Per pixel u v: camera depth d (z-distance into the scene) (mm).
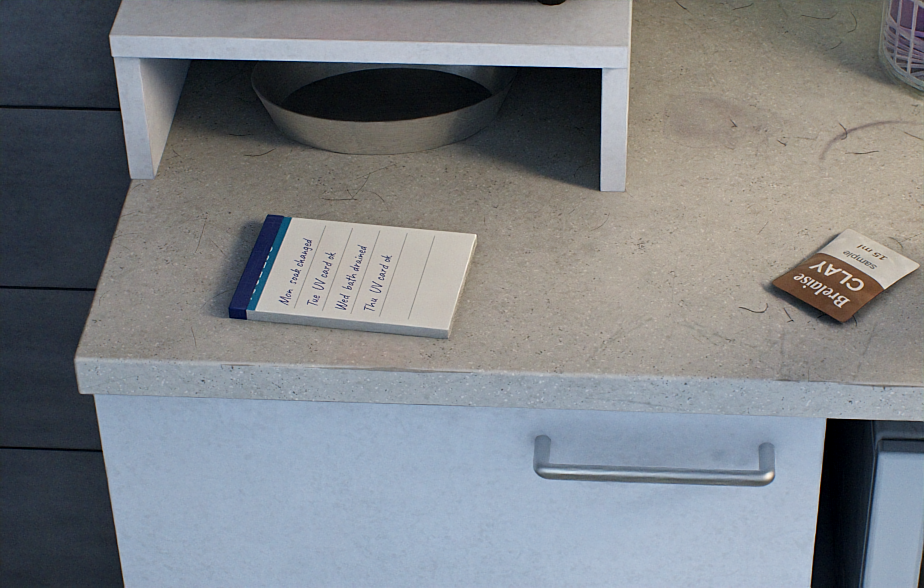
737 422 1549
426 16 1609
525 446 1576
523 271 1585
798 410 1504
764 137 1705
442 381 1511
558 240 1612
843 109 1732
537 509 1611
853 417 1505
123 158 2039
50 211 2081
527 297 1563
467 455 1585
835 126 1715
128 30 1602
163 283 1582
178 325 1546
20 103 2010
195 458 1604
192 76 1784
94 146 2033
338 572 1664
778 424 1548
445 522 1625
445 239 1600
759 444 1560
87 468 2274
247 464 1604
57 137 2030
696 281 1573
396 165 1686
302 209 1646
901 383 1487
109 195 2065
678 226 1622
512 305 1556
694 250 1600
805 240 1606
